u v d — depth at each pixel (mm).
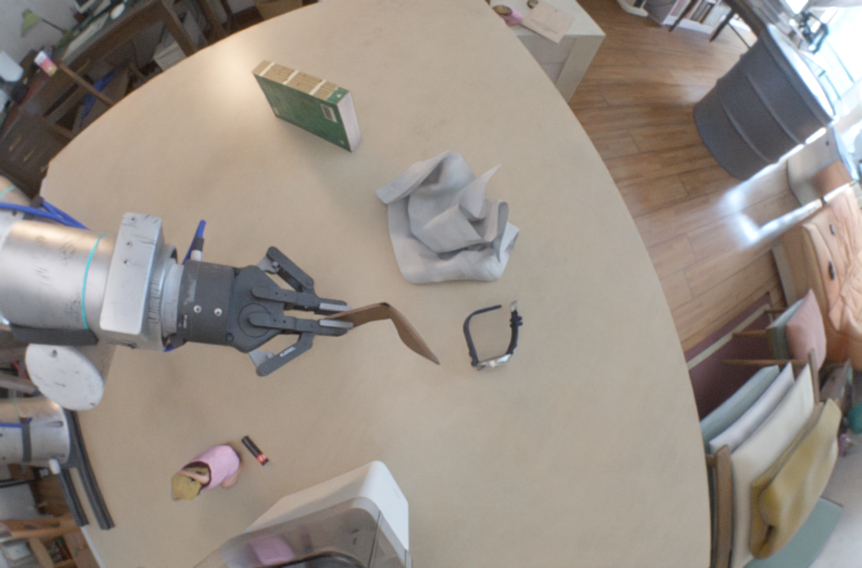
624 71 1543
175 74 571
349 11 595
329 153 515
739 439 680
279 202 498
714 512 708
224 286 258
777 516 405
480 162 513
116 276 183
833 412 473
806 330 794
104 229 493
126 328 180
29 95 700
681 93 1538
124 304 183
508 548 398
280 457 425
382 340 459
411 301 470
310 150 517
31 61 697
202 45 1433
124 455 410
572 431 434
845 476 426
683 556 374
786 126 869
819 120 654
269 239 487
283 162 513
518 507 412
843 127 1344
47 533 403
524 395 445
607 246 488
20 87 637
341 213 495
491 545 400
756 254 1329
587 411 440
